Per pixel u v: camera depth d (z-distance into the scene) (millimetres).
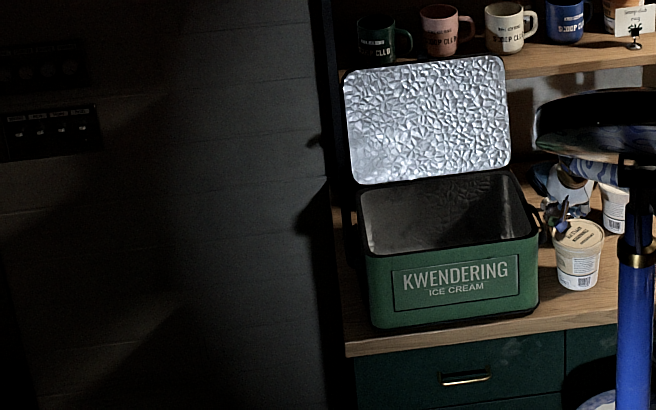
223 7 2342
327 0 2100
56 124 2396
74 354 2652
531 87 2511
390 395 2120
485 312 2051
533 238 2002
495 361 2118
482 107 2190
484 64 2177
